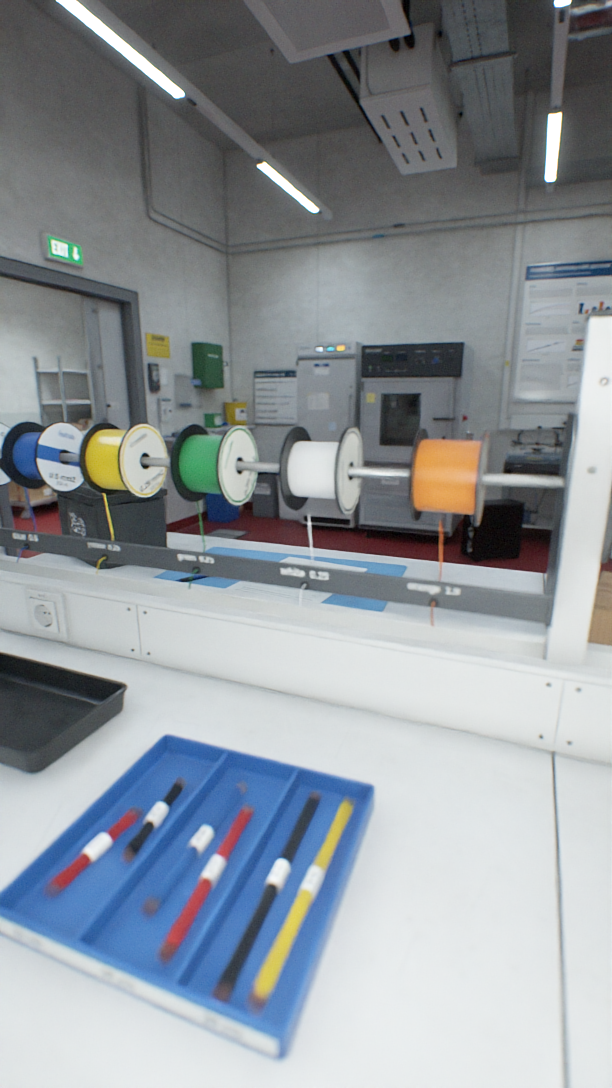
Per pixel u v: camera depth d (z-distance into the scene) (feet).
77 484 2.696
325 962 1.215
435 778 1.820
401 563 4.226
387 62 10.207
